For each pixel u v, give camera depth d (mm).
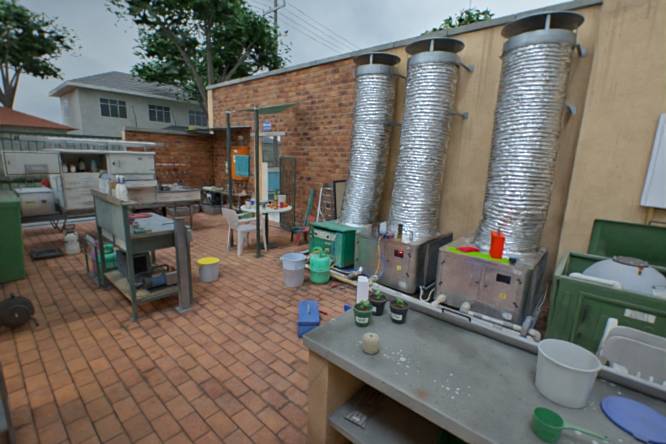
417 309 1761
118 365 2391
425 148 4071
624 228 3166
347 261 4738
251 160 7871
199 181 8836
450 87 4010
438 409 1067
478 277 3319
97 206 3442
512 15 3840
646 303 2299
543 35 3123
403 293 3902
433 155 4087
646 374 1607
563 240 3626
